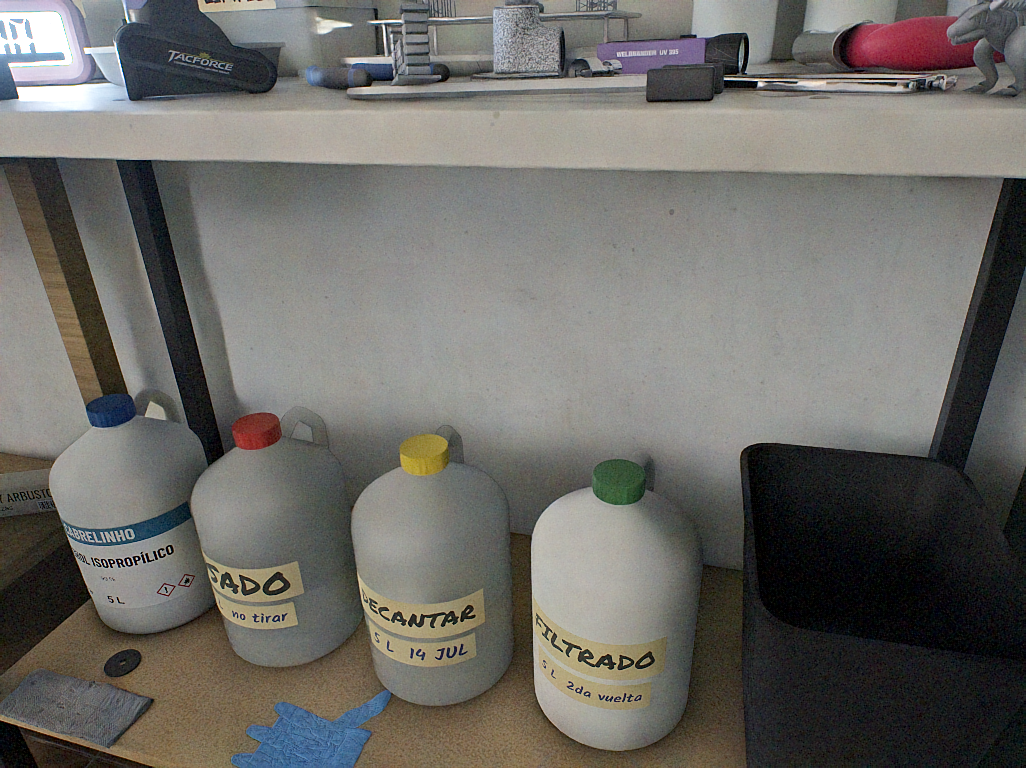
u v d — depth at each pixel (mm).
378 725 757
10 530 1067
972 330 709
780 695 552
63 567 1261
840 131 277
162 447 835
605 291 859
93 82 681
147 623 869
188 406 1076
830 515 743
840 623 785
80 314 1015
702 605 900
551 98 359
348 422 1069
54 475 811
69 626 900
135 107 386
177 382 1061
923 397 805
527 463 1006
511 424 984
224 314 1046
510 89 346
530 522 1052
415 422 1032
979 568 611
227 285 1021
